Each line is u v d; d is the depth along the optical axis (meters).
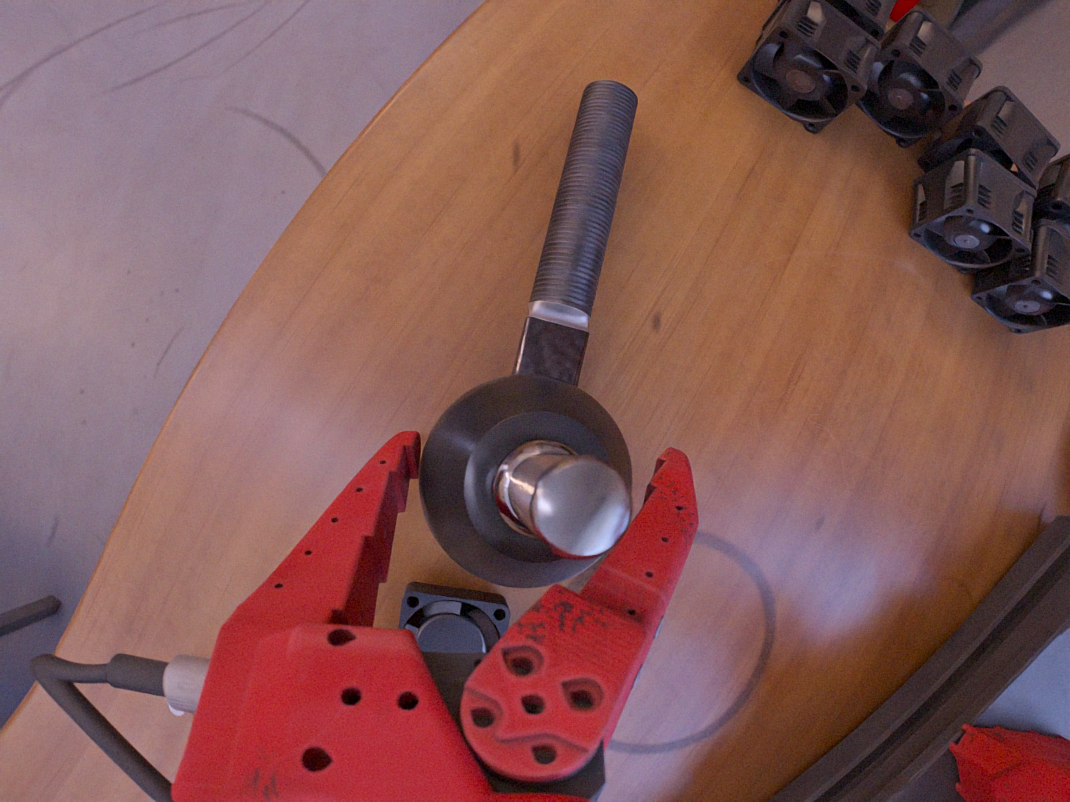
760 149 0.200
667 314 0.189
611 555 0.112
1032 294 0.188
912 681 0.190
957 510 0.206
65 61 0.975
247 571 0.165
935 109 0.198
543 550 0.123
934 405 0.206
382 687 0.074
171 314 0.995
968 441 0.208
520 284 0.183
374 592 0.120
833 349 0.199
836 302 0.200
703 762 0.183
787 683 0.190
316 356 0.172
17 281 0.939
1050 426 0.219
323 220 0.175
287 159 1.045
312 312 0.173
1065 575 0.181
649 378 0.187
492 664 0.078
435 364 0.178
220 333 0.168
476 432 0.132
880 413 0.201
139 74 0.998
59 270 0.955
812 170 0.203
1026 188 0.175
